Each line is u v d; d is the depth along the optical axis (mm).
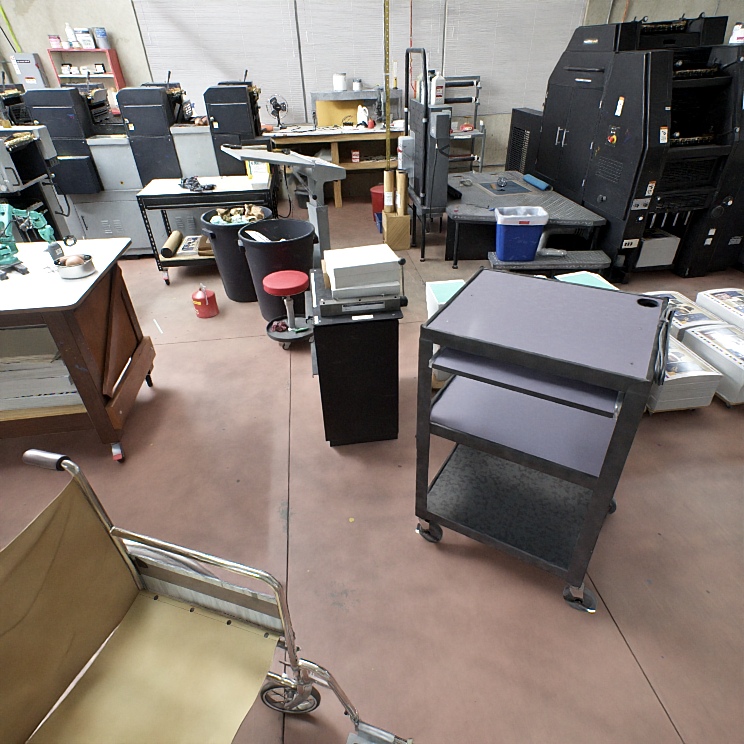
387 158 6162
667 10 6376
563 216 4240
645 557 2023
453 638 1763
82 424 2402
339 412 2489
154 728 1144
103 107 4768
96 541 1239
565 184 4764
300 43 6042
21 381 2293
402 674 1669
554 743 1505
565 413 1761
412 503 2278
